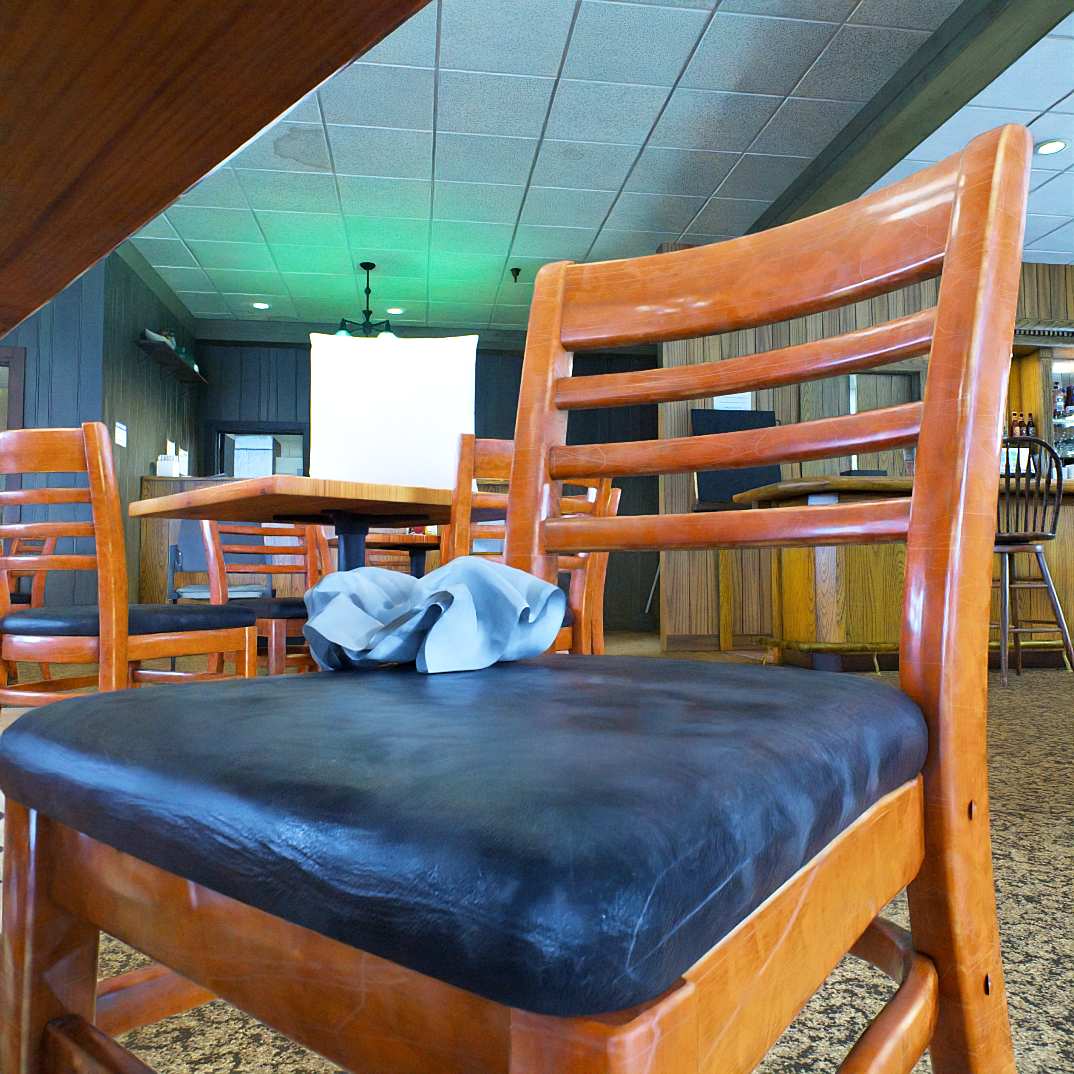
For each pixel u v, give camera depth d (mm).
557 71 4345
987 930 529
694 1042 240
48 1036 449
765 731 364
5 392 8649
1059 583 5193
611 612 9049
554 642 779
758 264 755
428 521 2688
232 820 304
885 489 4818
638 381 782
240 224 6198
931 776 524
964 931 515
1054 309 7008
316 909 271
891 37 4081
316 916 272
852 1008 1081
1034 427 7107
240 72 308
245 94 322
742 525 685
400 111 4710
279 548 3080
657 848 241
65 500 1757
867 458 6777
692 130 4922
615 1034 218
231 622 2075
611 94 4552
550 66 4302
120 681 1778
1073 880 1534
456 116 4763
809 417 6631
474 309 8169
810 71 4352
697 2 3828
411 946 245
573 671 547
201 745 351
